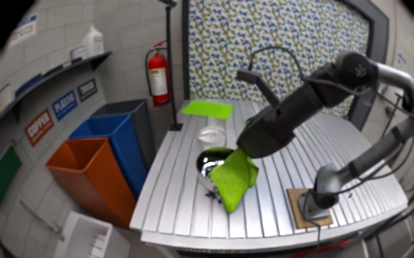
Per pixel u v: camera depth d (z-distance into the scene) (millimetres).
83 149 762
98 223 772
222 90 1008
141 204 426
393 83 119
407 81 87
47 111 514
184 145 641
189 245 354
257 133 315
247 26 683
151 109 1276
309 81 224
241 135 341
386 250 771
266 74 908
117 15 621
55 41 332
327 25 561
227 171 460
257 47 780
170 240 359
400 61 488
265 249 379
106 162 715
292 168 566
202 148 649
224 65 881
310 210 397
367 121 1172
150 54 927
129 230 1064
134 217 392
